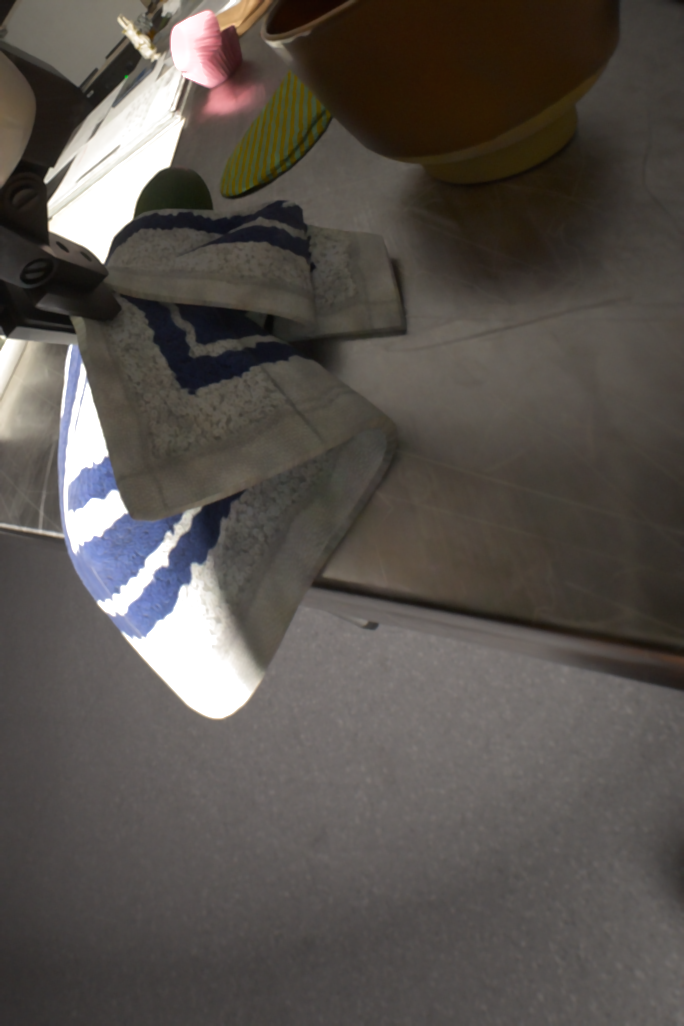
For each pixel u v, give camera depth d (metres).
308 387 0.110
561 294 0.101
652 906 0.420
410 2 0.090
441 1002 0.466
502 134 0.110
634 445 0.078
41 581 1.343
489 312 0.110
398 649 0.664
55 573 1.320
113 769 0.851
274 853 0.624
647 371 0.083
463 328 0.112
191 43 0.408
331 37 0.104
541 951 0.445
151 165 0.431
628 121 0.115
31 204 0.086
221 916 0.623
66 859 0.812
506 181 0.131
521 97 0.101
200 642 0.112
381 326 0.126
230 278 0.133
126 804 0.797
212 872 0.658
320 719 0.678
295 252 0.144
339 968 0.525
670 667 0.069
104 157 0.552
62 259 0.108
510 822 0.503
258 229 0.146
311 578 0.100
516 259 0.114
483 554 0.083
